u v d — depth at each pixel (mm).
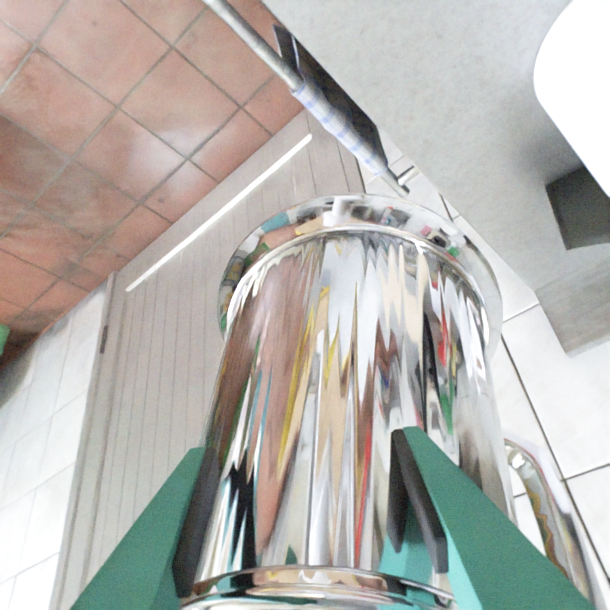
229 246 1276
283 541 91
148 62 1197
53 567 1146
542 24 404
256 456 108
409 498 97
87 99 1247
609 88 346
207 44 1181
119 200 1469
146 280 1510
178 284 1368
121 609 68
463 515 79
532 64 427
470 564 69
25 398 1695
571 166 507
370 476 99
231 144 1371
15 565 1261
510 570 67
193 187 1459
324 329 133
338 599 80
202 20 1143
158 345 1299
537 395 614
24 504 1371
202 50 1190
